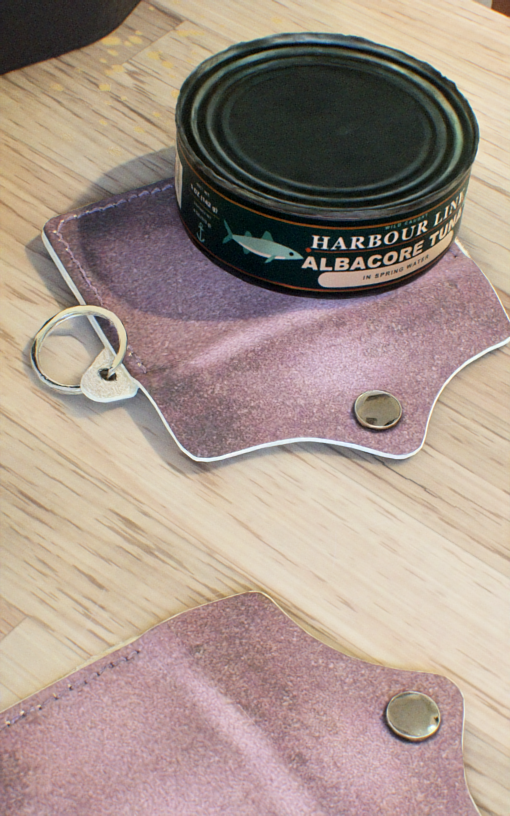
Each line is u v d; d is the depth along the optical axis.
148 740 0.345
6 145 0.485
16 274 0.449
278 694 0.353
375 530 0.393
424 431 0.409
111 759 0.341
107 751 0.343
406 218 0.412
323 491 0.401
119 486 0.400
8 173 0.477
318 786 0.337
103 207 0.457
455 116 0.441
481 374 0.428
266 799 0.334
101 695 0.355
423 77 0.453
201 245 0.434
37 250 0.455
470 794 0.346
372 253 0.417
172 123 0.494
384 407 0.410
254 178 0.416
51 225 0.452
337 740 0.347
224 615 0.370
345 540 0.391
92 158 0.482
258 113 0.438
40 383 0.422
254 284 0.430
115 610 0.376
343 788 0.337
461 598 0.380
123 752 0.343
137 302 0.433
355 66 0.457
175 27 0.528
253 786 0.336
